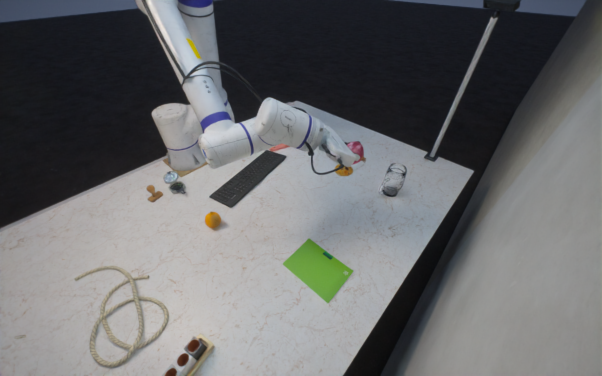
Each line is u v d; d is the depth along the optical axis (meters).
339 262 0.875
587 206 0.327
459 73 4.611
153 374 0.642
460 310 0.594
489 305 0.447
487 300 0.469
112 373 0.643
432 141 2.868
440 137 1.254
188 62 0.655
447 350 0.521
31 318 0.741
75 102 3.618
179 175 1.223
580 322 0.227
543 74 2.388
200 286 0.816
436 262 1.716
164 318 0.733
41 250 0.915
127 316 0.746
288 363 0.661
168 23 0.651
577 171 0.418
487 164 2.547
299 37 6.727
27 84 4.133
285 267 0.867
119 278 0.835
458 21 8.599
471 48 5.938
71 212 1.053
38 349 0.683
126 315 0.749
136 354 0.675
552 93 1.169
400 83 4.224
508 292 0.404
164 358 0.668
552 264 0.327
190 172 1.248
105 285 0.817
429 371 0.554
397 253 0.910
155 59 5.195
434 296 1.056
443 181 1.209
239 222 1.016
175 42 0.652
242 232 0.978
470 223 1.287
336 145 0.661
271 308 0.765
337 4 11.838
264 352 0.679
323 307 0.768
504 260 0.505
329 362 0.663
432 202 1.104
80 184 2.299
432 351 0.620
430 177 1.231
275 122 0.595
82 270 0.856
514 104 3.618
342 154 0.645
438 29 7.579
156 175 1.235
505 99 3.748
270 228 0.993
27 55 5.380
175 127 1.110
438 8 10.951
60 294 0.795
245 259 0.890
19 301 0.778
